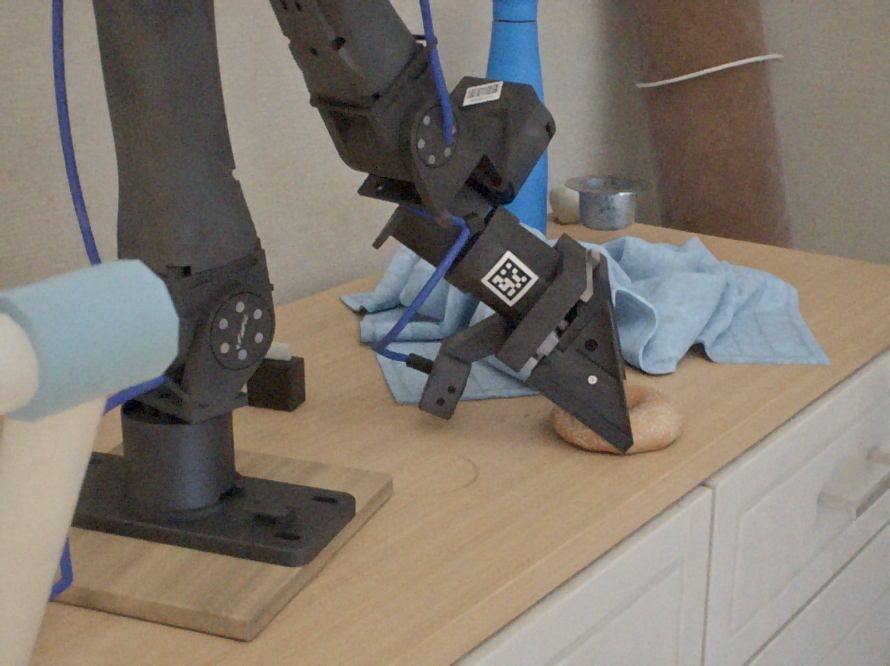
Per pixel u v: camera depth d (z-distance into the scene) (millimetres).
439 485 851
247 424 944
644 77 1538
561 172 1577
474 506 822
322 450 902
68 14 995
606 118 1634
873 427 1161
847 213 1681
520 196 1317
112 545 744
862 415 1139
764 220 1515
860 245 1681
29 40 973
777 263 1330
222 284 730
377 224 1326
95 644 676
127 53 681
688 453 897
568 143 1576
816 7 1639
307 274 1259
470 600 717
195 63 688
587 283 861
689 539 897
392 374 1030
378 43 777
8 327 257
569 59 1543
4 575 301
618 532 827
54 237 1023
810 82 1667
